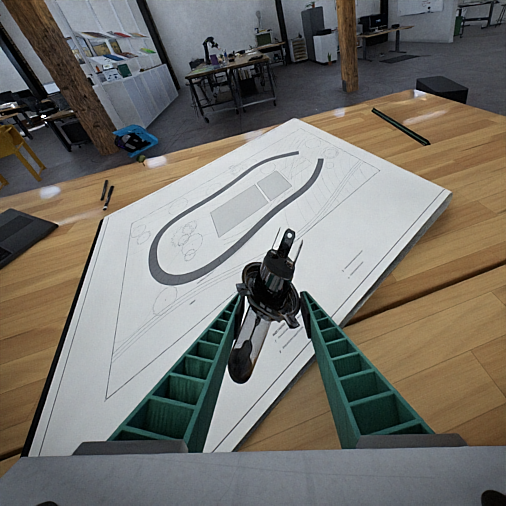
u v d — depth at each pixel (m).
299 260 0.398
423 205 0.436
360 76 4.621
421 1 6.437
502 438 0.217
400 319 0.313
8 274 0.527
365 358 0.076
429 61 4.638
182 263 0.450
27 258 0.562
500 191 0.472
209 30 7.169
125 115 3.834
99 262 0.499
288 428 0.247
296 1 7.381
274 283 0.123
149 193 0.720
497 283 0.329
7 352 0.373
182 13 6.836
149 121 4.222
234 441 0.239
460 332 0.290
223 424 0.251
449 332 0.292
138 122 3.925
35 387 0.324
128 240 0.542
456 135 0.683
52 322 0.404
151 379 0.300
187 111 4.762
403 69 4.473
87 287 0.449
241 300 0.127
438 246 0.394
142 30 6.787
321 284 0.355
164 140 3.469
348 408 0.057
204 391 0.063
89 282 0.458
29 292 0.471
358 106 1.037
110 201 0.722
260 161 0.714
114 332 0.363
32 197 0.849
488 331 0.286
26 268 0.533
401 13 7.305
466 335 0.286
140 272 0.453
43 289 0.471
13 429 0.289
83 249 0.553
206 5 6.888
